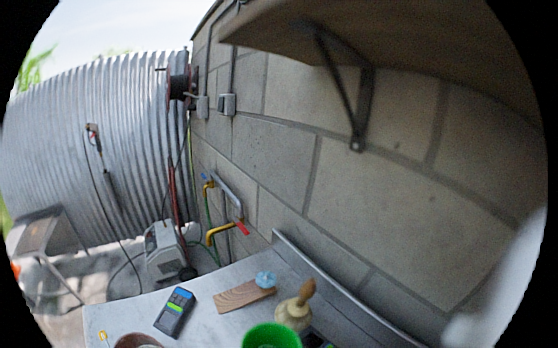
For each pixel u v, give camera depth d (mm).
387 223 230
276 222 497
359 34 105
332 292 296
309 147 337
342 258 318
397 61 133
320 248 367
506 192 60
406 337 148
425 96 144
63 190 642
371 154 237
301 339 213
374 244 254
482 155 92
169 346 171
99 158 855
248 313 280
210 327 236
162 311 219
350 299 257
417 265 185
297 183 388
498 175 72
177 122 1095
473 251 103
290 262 401
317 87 287
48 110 358
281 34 141
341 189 297
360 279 283
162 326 190
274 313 285
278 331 194
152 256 870
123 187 1071
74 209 759
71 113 550
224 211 790
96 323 125
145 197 1236
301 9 85
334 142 289
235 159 637
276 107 393
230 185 738
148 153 1138
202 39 789
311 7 79
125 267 993
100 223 980
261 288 322
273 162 446
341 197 300
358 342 208
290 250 390
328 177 317
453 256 132
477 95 78
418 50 85
